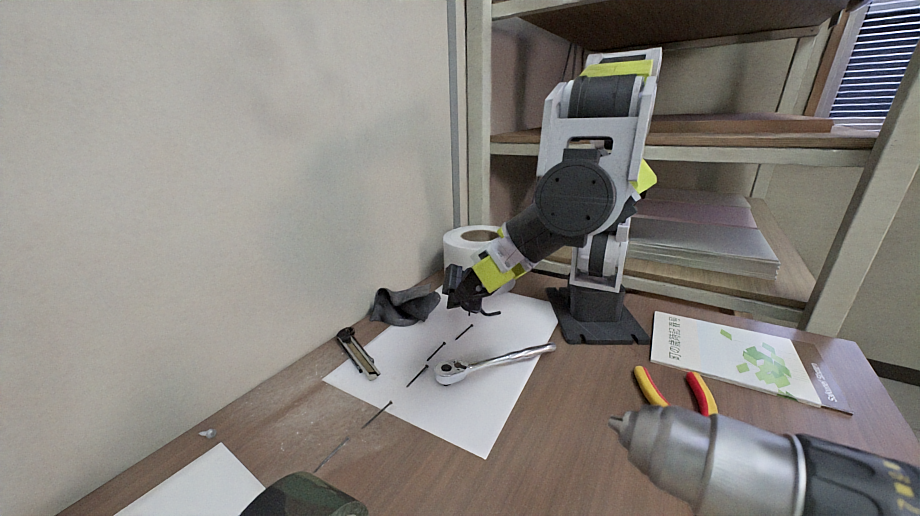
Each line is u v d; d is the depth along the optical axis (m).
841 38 1.230
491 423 0.420
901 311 1.380
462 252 0.674
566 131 0.294
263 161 0.447
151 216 0.362
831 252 0.574
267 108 0.439
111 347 0.355
